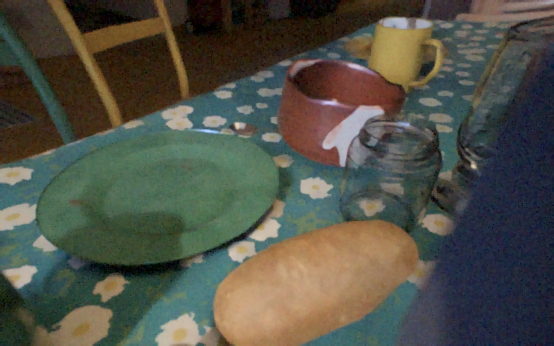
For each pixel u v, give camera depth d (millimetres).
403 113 470
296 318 170
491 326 50
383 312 218
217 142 365
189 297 224
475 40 783
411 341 68
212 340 201
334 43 761
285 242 202
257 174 316
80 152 363
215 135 375
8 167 336
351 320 188
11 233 273
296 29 4397
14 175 327
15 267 246
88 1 4570
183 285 232
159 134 373
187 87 1310
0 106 2224
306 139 315
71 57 3147
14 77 2506
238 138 369
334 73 380
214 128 427
